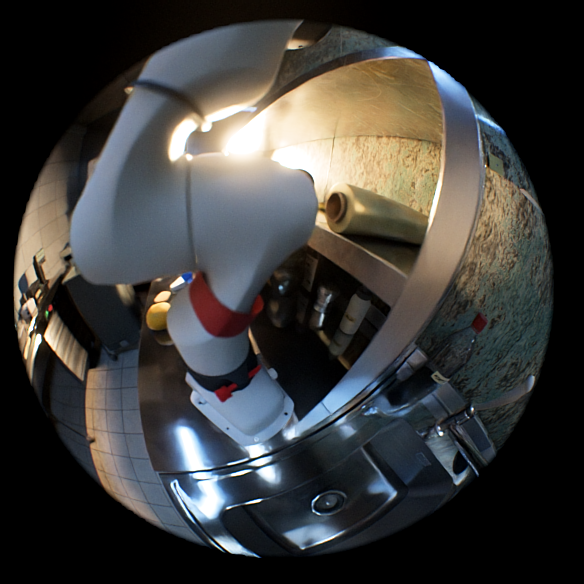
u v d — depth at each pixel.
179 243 0.097
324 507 0.183
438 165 0.212
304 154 0.645
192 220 0.093
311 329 0.482
